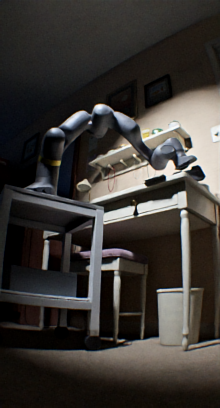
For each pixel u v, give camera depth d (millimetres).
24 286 987
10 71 2683
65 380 541
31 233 1920
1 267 909
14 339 1044
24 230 1912
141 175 1971
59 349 953
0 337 826
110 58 2549
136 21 2093
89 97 2781
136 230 1552
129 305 1701
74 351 940
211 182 1572
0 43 2290
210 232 1485
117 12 2008
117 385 524
